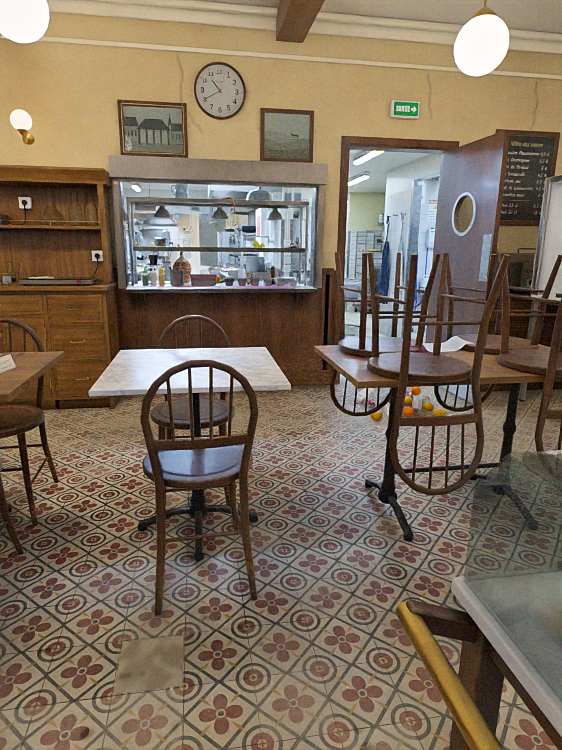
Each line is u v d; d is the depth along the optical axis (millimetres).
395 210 6785
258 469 2783
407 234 6427
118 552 2010
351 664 1477
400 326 6735
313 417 3660
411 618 559
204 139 3888
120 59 3662
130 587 1803
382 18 3808
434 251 4474
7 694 1367
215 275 4390
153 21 3637
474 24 2479
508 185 4368
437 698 1368
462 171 3993
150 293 4106
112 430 3357
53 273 3910
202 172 3826
